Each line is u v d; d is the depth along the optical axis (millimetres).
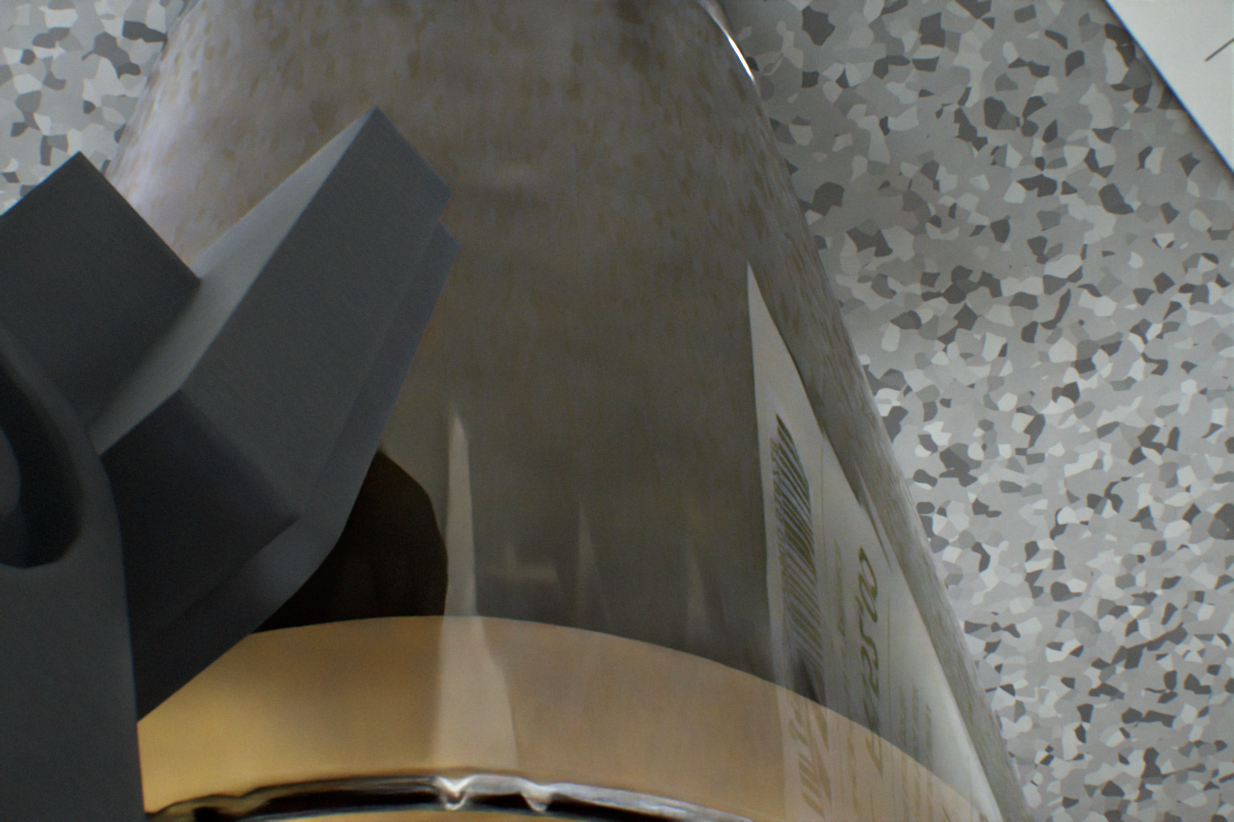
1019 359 236
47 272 76
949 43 219
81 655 51
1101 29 219
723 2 215
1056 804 266
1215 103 222
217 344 63
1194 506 247
